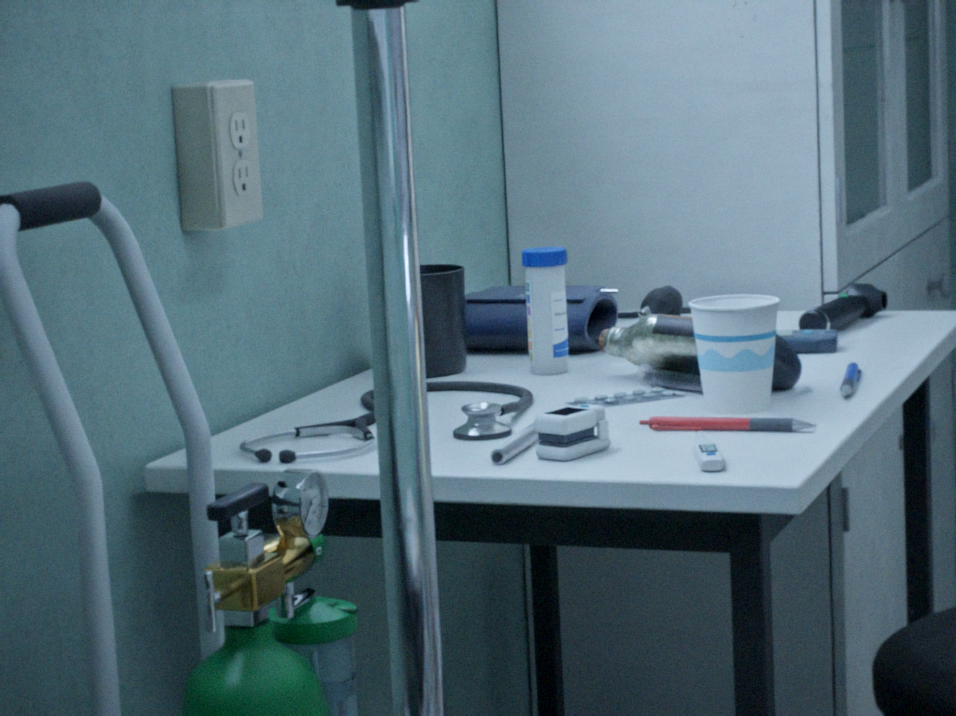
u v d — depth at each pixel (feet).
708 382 5.732
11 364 4.977
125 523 5.467
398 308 3.143
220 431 5.942
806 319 6.881
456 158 7.577
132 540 5.500
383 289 3.141
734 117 7.667
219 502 4.608
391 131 3.102
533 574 7.847
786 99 7.590
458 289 6.534
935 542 9.750
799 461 5.092
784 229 7.672
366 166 3.120
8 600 4.974
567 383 6.318
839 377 6.180
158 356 4.956
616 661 8.190
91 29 5.288
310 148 6.461
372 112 3.099
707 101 7.693
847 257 7.805
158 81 5.599
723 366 5.682
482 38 7.804
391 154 3.107
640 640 8.140
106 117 5.359
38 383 4.503
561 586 8.219
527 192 7.996
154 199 5.587
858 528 8.042
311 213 6.472
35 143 5.061
